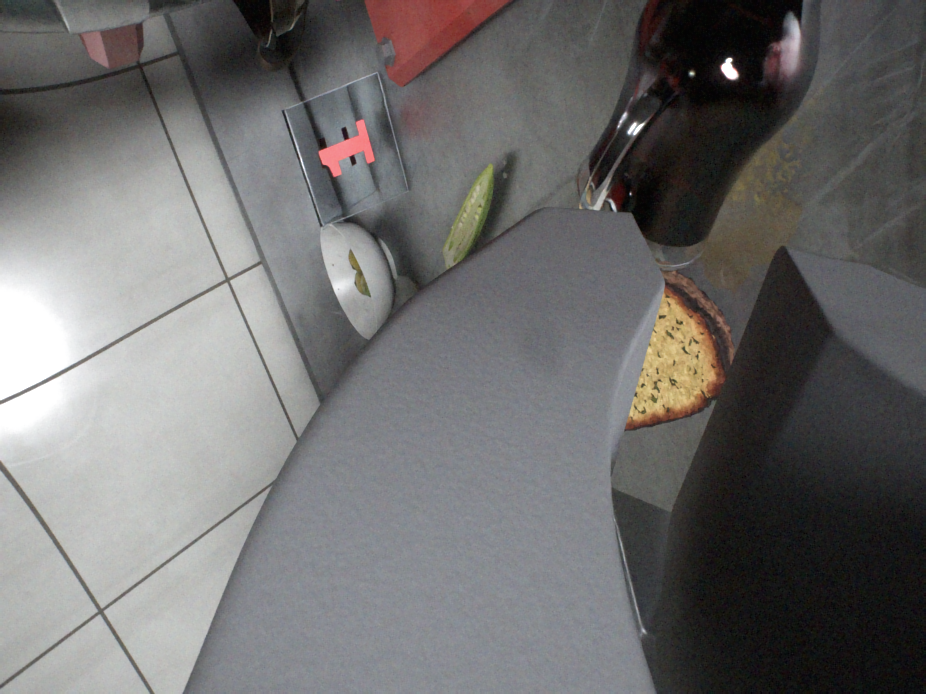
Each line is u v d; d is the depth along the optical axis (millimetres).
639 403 294
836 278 63
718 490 80
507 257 62
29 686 487
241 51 534
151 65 503
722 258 238
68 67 469
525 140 313
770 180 205
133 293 508
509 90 308
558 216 75
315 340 598
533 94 294
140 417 519
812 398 55
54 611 489
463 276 57
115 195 494
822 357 53
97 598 506
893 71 167
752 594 66
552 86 280
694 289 249
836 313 54
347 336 619
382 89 426
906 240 179
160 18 504
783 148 197
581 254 63
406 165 443
